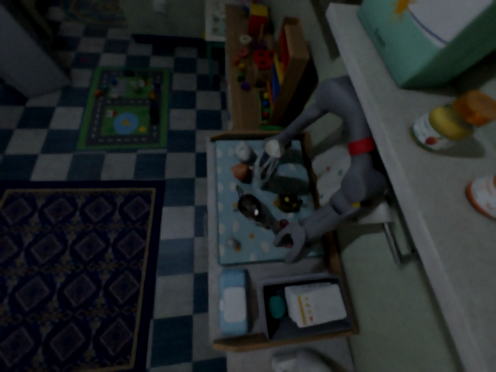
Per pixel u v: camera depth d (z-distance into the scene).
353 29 0.368
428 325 0.396
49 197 1.530
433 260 0.219
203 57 2.335
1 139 1.667
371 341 0.554
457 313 0.199
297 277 0.660
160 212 1.581
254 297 0.655
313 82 0.830
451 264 0.213
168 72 2.173
